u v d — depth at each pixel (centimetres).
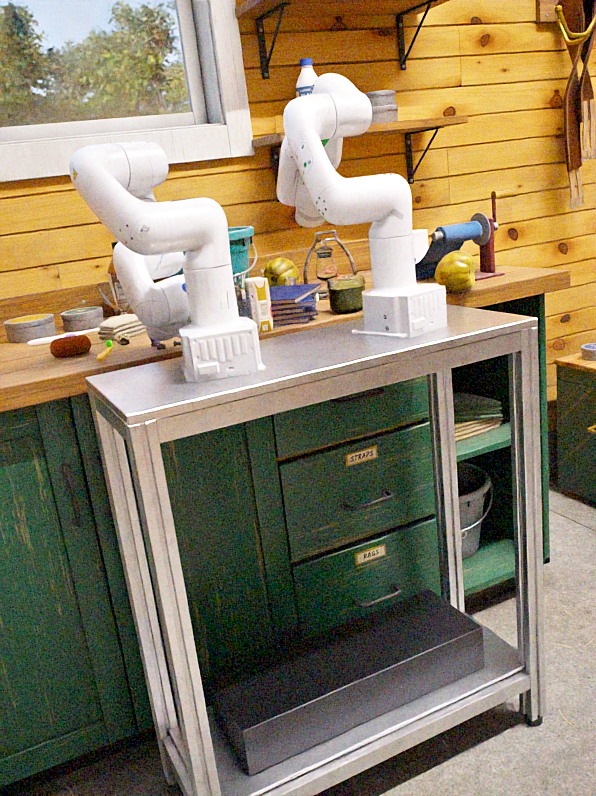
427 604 165.7
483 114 232.9
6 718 147.7
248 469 158.8
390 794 148.1
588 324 270.3
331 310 164.4
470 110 230.1
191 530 156.2
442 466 168.5
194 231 116.2
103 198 116.4
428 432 176.3
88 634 150.5
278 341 143.2
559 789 144.3
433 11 217.7
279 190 161.3
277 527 164.1
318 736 142.2
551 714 163.7
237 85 196.2
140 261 128.9
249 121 199.6
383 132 202.8
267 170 206.4
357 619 163.4
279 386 116.1
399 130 202.5
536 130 242.3
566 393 251.7
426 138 225.6
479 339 131.4
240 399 114.2
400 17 212.6
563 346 267.3
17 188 180.7
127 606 152.9
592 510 251.9
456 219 236.4
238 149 199.9
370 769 154.9
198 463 153.6
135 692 157.8
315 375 118.5
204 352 118.5
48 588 145.7
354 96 138.6
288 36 201.0
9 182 179.7
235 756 142.5
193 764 123.9
